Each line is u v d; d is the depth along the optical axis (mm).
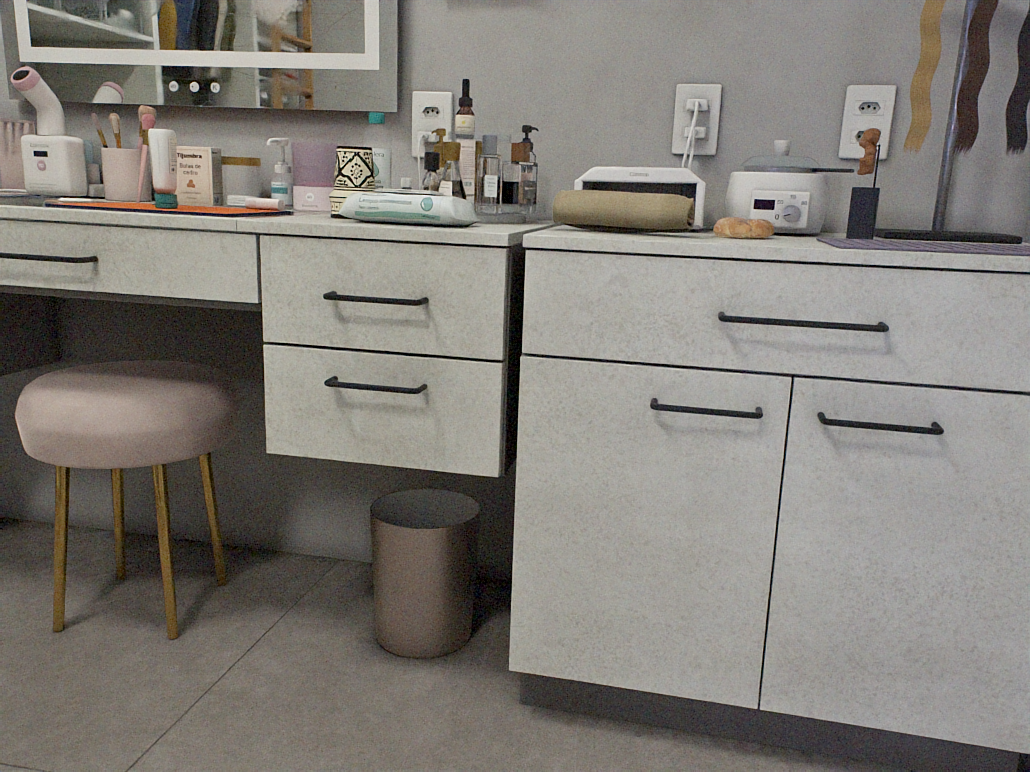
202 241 1297
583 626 1298
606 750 1309
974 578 1163
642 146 1605
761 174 1387
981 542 1152
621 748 1315
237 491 1943
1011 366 1099
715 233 1296
